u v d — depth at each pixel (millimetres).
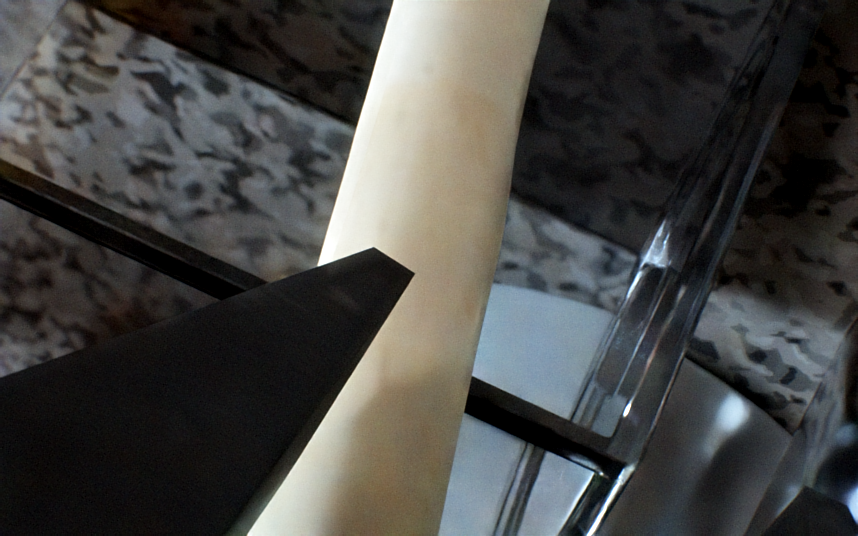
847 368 239
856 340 244
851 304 254
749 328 265
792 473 232
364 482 76
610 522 266
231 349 60
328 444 78
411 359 81
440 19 94
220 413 58
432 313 83
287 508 76
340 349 63
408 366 81
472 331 84
